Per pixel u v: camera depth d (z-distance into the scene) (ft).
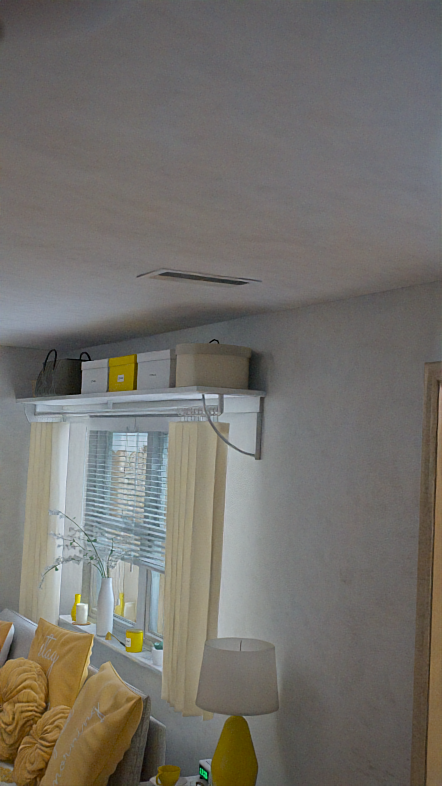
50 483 18.461
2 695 15.352
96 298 12.679
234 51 4.561
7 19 3.477
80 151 6.251
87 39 4.499
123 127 5.736
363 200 7.152
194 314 13.808
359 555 11.180
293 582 12.349
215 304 12.741
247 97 5.153
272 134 5.742
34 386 19.513
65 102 5.354
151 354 14.325
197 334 15.169
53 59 4.755
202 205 7.516
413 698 10.130
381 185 6.731
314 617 11.892
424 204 7.189
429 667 10.020
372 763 10.735
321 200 7.206
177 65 4.760
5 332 17.312
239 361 13.132
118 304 13.143
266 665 11.807
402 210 7.395
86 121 5.657
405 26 4.214
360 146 5.893
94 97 5.256
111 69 4.849
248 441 13.571
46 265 10.424
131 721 12.729
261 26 4.278
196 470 13.119
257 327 13.552
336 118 5.417
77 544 19.208
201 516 13.118
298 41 4.418
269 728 12.627
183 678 13.188
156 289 11.717
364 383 11.303
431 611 10.048
